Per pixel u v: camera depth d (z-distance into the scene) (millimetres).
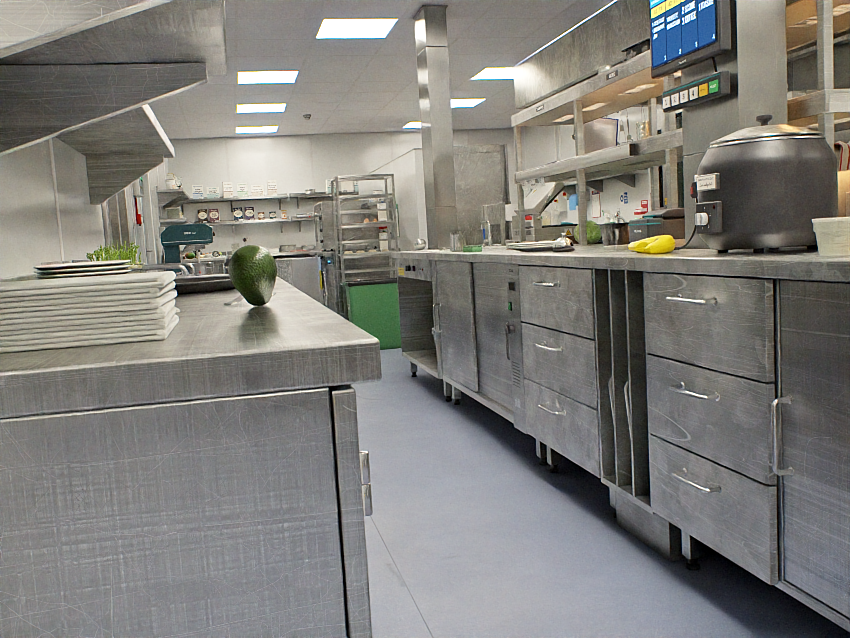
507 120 12083
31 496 698
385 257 8250
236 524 738
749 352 1873
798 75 6487
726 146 2079
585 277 2718
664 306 2230
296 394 740
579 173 3973
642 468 2508
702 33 2375
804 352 1730
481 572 2436
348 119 11037
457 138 12784
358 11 5883
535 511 2937
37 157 2064
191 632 738
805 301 1714
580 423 2857
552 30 6790
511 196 13054
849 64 5953
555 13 6261
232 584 742
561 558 2504
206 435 726
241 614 746
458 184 7459
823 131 2329
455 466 3571
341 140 12396
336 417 752
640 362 2476
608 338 2690
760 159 2004
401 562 2547
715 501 2061
